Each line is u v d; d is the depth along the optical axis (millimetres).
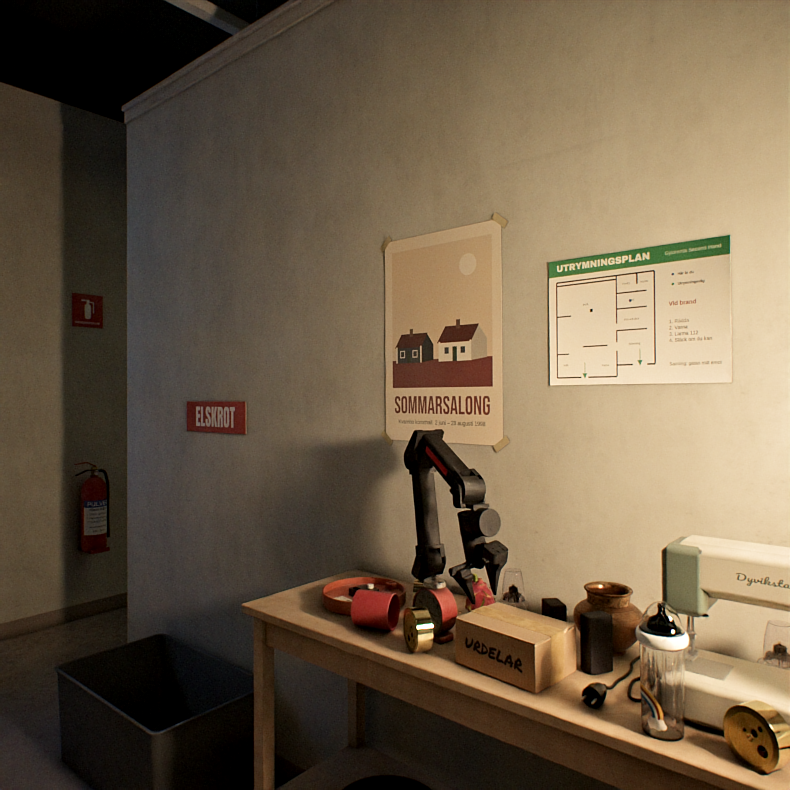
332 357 2173
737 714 988
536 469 1666
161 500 2908
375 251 2045
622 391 1518
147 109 2981
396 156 1988
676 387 1438
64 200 4032
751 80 1342
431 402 1891
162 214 2913
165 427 2888
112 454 4248
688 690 1080
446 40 1863
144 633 3005
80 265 4103
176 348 2829
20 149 3840
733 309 1362
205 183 2684
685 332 1423
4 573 3748
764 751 953
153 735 2010
